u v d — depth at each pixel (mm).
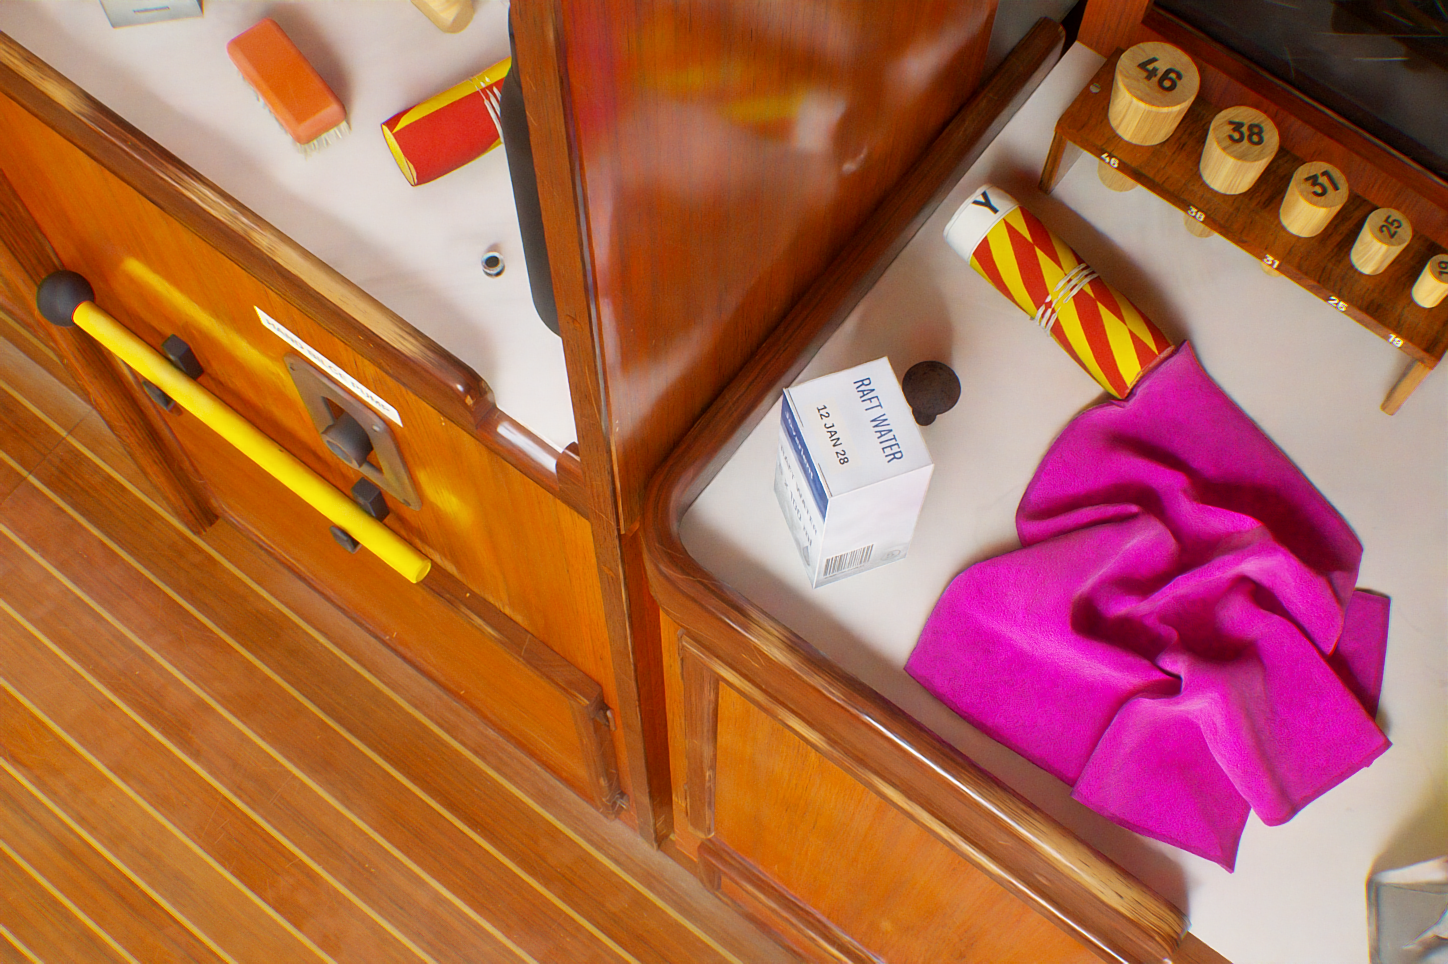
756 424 944
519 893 1733
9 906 1716
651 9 579
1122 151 936
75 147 1053
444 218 1016
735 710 1027
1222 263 991
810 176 841
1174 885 853
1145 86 906
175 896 1724
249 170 1027
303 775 1775
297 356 1098
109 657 1820
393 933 1715
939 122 986
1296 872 856
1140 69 910
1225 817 861
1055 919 906
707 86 662
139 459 1682
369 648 1829
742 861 1394
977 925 1061
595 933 1719
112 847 1742
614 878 1741
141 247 1148
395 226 1013
